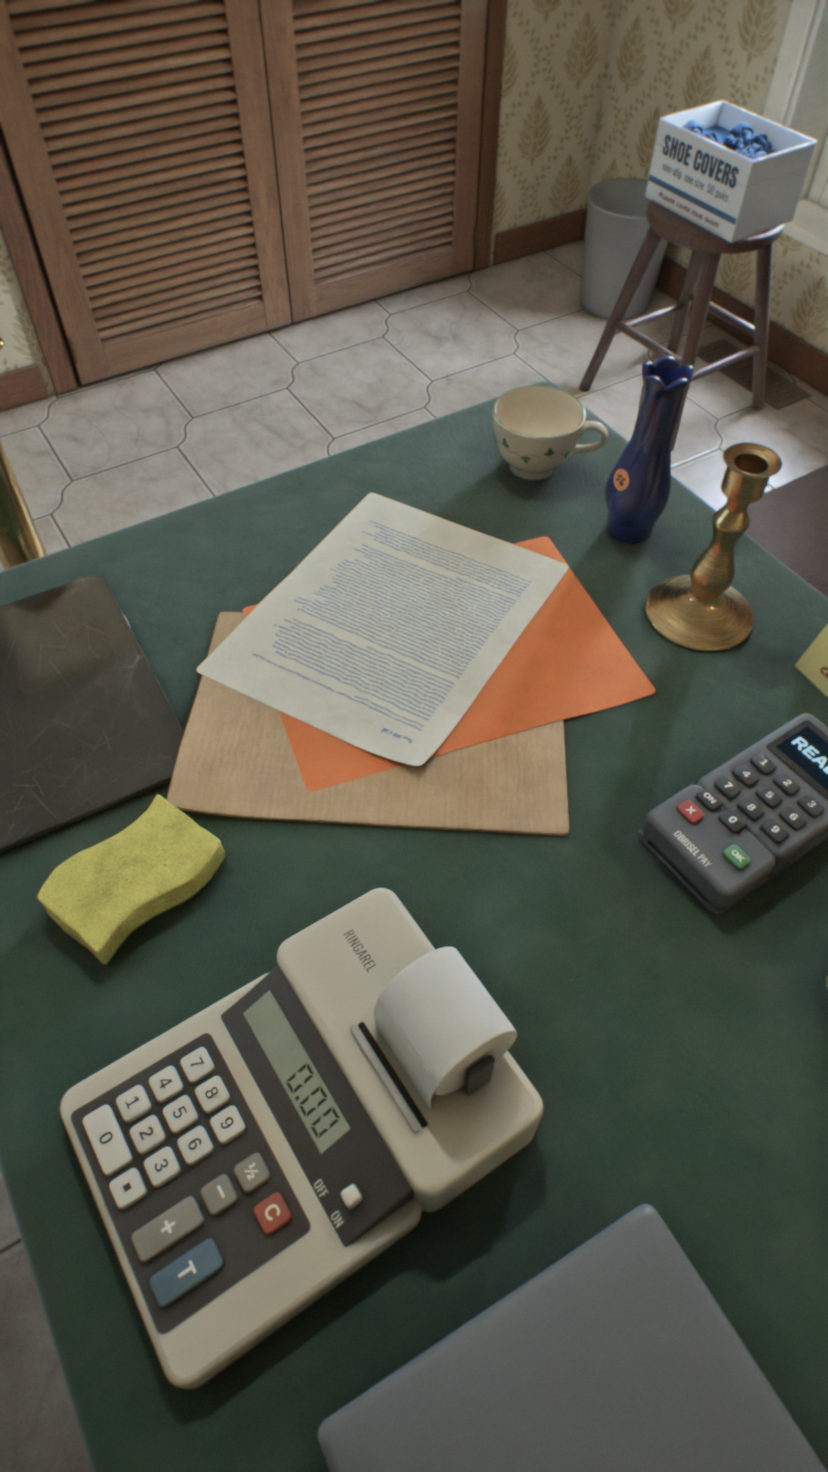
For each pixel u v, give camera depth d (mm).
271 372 2392
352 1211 489
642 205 2505
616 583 832
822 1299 491
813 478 2116
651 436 777
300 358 2434
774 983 600
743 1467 379
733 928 623
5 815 667
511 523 883
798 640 789
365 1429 386
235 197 2214
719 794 652
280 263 2382
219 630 789
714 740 722
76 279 2146
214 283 2329
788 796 651
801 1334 482
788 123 2128
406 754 701
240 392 2334
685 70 2306
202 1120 522
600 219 2374
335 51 2122
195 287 2313
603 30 2435
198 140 2088
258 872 649
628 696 749
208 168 2135
